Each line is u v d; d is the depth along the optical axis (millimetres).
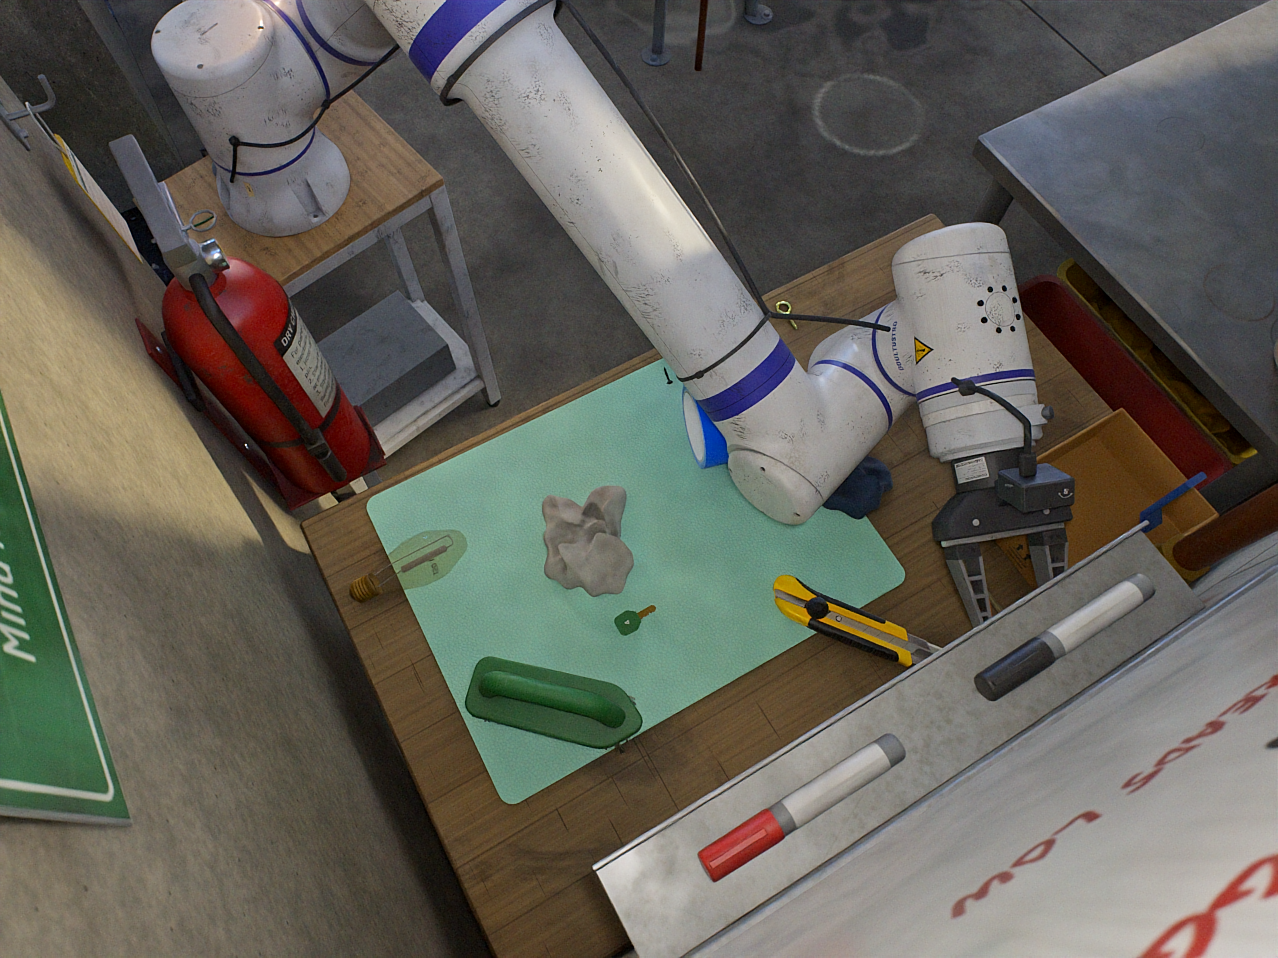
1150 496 955
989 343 709
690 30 2531
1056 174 1131
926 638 897
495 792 835
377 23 1018
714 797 475
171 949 360
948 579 923
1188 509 915
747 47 2502
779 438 776
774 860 462
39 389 531
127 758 407
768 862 461
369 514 950
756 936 397
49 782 289
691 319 738
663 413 1002
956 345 717
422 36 659
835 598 911
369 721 997
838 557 930
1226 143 1155
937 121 2384
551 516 928
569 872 806
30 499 382
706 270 733
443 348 1788
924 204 2262
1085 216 1102
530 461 977
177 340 857
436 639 893
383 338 1792
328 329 2099
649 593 914
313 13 1070
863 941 274
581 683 834
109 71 1935
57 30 1811
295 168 1229
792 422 772
